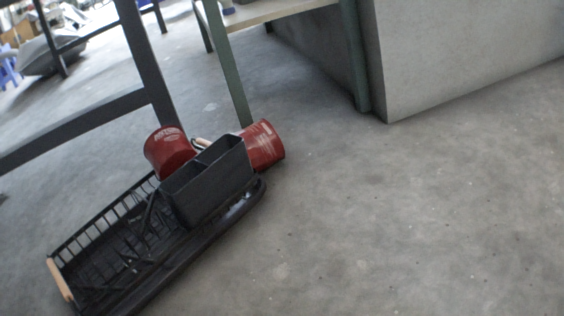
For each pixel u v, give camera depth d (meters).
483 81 0.880
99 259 0.656
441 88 0.842
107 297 0.570
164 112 0.819
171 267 0.604
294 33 1.316
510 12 0.793
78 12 4.953
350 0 0.741
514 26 0.822
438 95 0.850
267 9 0.765
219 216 0.641
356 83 0.859
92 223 0.674
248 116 0.808
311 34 1.134
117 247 0.681
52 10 4.148
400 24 0.718
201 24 1.518
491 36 0.812
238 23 0.724
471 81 0.865
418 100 0.836
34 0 1.753
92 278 0.614
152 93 0.786
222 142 0.670
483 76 0.871
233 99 0.776
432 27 0.746
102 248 0.683
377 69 0.788
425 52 0.774
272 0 0.840
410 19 0.719
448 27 0.758
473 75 0.857
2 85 2.602
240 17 0.757
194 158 0.629
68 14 4.616
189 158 0.716
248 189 0.682
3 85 2.827
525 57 0.894
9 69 2.585
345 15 0.762
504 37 0.829
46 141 0.730
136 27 0.698
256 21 0.734
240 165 0.650
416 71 0.792
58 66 2.053
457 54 0.806
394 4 0.690
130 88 0.787
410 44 0.751
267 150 0.747
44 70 2.234
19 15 6.130
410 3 0.699
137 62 0.737
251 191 0.748
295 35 1.313
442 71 0.817
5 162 0.701
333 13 0.896
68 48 2.027
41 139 0.722
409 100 0.827
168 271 0.605
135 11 0.680
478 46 0.815
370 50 0.783
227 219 0.657
